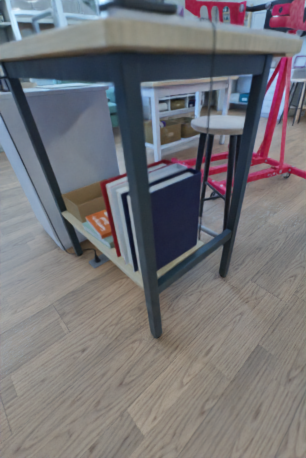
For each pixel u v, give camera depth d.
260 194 1.803
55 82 3.075
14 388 0.746
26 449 0.626
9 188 1.981
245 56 0.508
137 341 0.866
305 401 0.702
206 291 1.050
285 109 1.738
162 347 0.846
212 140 1.172
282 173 1.929
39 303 1.012
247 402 0.703
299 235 1.372
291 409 0.687
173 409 0.693
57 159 1.049
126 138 0.400
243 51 0.432
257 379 0.754
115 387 0.743
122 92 0.351
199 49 0.352
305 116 4.249
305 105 4.274
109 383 0.753
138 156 0.420
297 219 1.511
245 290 1.050
